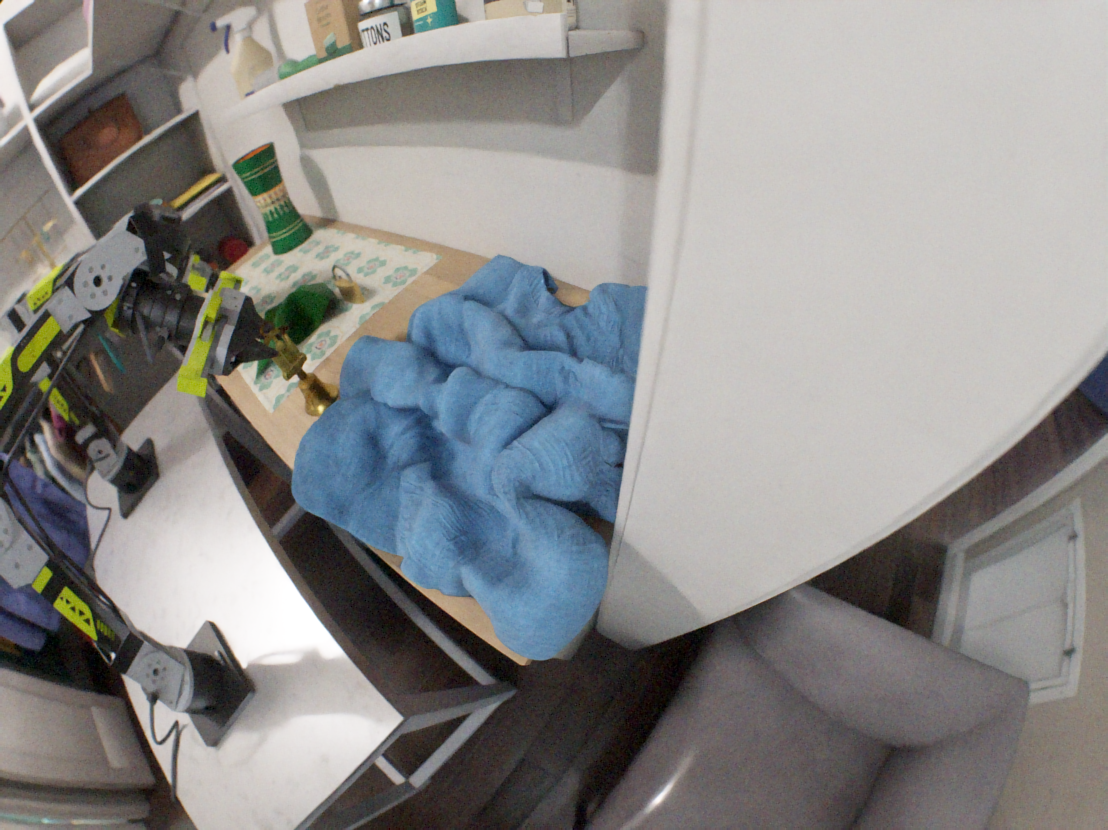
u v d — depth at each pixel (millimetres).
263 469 1511
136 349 1057
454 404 367
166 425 622
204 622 393
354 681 385
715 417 157
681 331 134
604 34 223
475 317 440
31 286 500
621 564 394
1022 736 353
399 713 368
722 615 369
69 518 536
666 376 156
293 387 501
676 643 1115
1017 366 63
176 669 280
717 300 116
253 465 1524
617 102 334
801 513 168
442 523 335
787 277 96
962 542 1069
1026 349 59
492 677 966
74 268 156
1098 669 234
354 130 540
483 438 370
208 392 800
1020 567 692
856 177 65
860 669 471
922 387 90
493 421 367
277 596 440
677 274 117
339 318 576
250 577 452
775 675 664
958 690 384
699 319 126
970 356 73
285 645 403
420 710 420
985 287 59
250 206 1040
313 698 367
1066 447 1307
